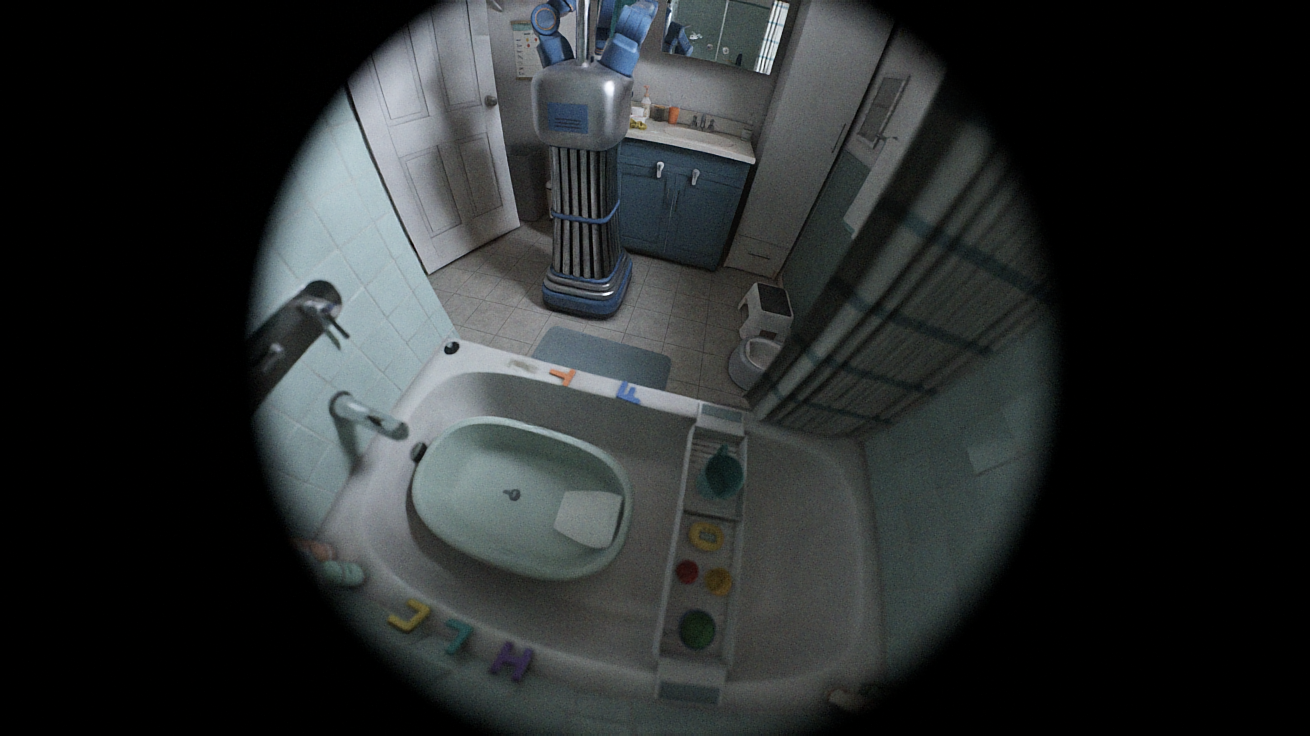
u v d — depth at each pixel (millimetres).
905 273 400
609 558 668
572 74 803
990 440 441
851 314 483
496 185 1771
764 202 1680
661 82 1528
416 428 734
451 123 1285
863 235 416
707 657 518
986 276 345
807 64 1070
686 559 650
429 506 682
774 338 1637
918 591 485
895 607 523
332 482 526
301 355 425
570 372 870
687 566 637
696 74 1459
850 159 1225
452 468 837
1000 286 347
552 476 936
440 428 826
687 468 735
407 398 740
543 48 809
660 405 853
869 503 730
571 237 1351
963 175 262
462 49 1079
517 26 1321
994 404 449
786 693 440
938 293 396
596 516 826
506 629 483
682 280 1960
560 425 1029
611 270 1516
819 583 714
